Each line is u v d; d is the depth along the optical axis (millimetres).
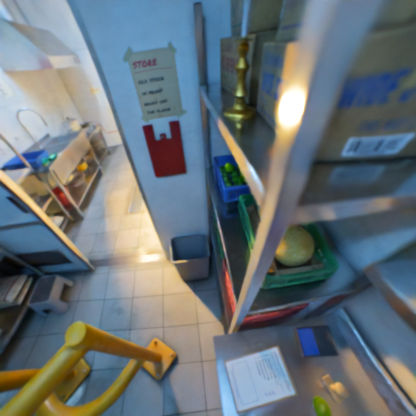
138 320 1558
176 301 1659
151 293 1726
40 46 2030
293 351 648
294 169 172
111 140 4040
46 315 1615
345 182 246
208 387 1196
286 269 599
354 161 283
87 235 2288
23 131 2205
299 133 144
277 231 246
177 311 1596
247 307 510
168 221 1532
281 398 559
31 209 1207
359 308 609
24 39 1925
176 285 1766
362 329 606
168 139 1015
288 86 138
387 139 251
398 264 276
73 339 537
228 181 931
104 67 726
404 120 232
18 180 1634
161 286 1768
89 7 611
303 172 176
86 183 2769
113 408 1153
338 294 571
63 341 1455
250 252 710
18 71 2276
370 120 231
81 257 1726
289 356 639
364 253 569
